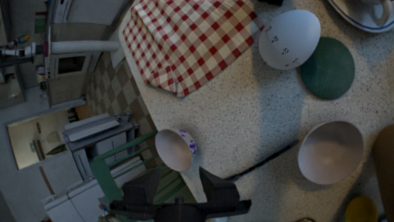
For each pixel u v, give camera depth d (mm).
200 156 313
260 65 201
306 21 100
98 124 1348
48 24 814
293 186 212
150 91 348
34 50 751
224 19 209
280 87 194
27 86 1721
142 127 1711
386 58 82
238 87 230
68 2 795
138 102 1628
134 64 358
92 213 1122
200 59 252
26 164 2196
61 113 3605
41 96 1857
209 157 300
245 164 258
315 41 109
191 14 236
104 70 1963
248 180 262
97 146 1268
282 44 125
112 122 1462
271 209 247
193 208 128
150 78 308
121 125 1622
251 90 220
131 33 337
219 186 153
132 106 1722
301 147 154
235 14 196
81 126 1224
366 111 121
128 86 1670
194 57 258
